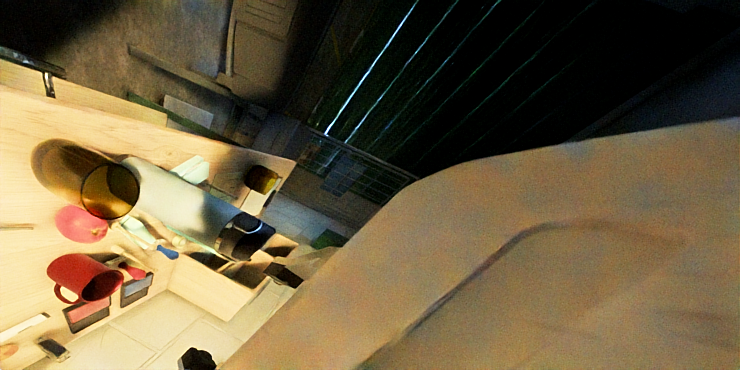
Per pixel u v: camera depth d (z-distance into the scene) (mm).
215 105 1448
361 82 2431
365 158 2687
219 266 1075
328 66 2205
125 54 886
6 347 383
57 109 207
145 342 671
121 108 816
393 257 57
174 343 702
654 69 1692
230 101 1525
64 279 328
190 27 993
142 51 873
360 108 2562
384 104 2471
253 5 625
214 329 806
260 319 940
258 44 676
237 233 266
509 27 1888
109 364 583
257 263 964
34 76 591
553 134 2068
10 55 208
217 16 1047
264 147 1939
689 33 1563
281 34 628
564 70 1924
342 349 53
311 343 60
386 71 2307
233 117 1649
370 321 52
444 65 2146
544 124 2053
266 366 67
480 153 2435
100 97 741
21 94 185
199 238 295
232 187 623
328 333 58
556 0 1744
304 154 2482
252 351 76
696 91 1562
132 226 378
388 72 2306
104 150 269
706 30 1536
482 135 2348
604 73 1806
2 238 254
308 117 2767
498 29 1914
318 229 2473
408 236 58
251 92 779
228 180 573
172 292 874
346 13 1792
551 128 2052
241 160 551
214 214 266
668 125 1533
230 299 729
